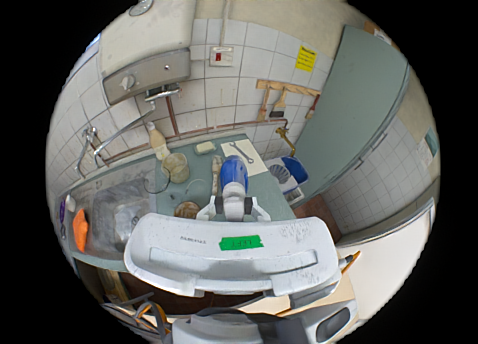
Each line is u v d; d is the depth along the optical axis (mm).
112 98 151
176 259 68
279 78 498
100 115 235
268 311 294
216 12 151
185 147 611
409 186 311
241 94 521
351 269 365
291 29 255
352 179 1032
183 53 173
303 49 357
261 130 787
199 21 170
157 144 448
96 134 268
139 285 536
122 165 481
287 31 267
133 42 73
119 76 122
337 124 614
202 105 494
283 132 788
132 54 99
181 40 140
